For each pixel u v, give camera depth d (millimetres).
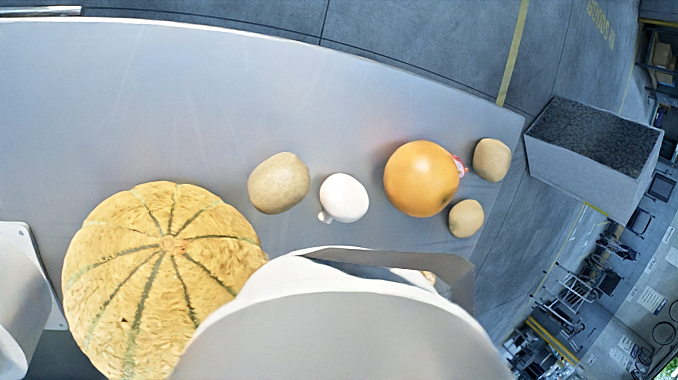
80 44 129
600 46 1799
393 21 1057
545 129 1639
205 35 165
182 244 119
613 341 3546
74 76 135
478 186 353
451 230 334
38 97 127
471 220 316
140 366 98
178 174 198
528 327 4034
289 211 253
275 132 217
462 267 55
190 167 200
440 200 231
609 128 1304
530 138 1677
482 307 2761
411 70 1192
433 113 271
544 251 2949
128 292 99
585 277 4923
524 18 1317
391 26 1064
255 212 240
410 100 254
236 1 806
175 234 122
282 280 75
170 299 107
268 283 76
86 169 163
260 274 86
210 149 201
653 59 2167
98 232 108
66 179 158
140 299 100
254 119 206
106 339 93
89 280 97
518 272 2804
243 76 189
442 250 381
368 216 295
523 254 2636
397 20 1061
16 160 132
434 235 357
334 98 224
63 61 127
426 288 81
